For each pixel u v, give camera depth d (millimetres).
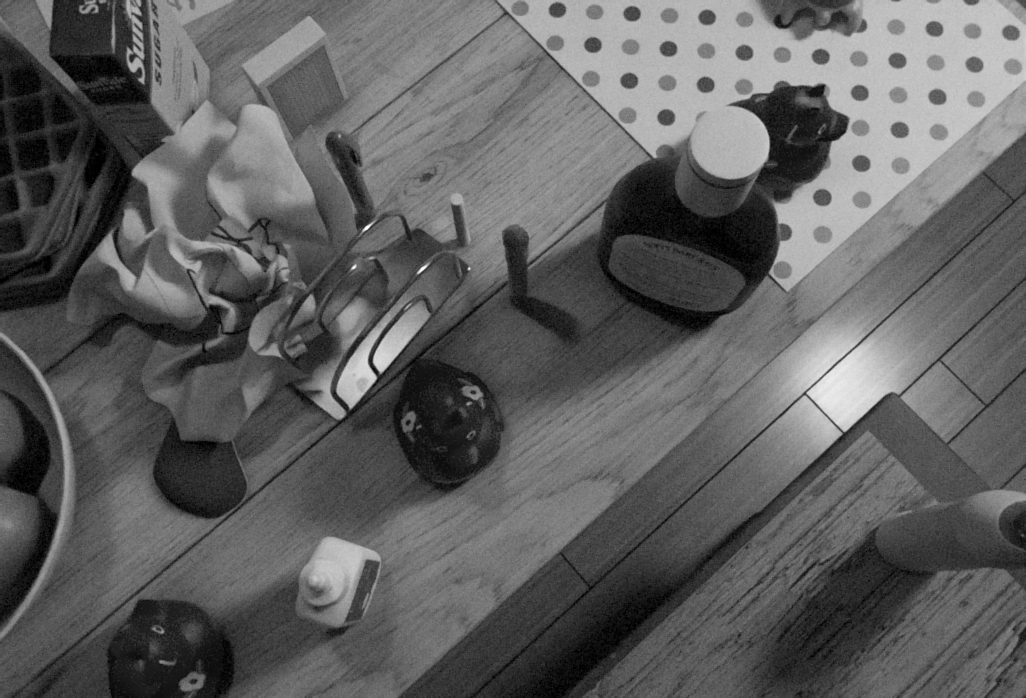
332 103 762
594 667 963
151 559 686
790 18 773
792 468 1453
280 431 708
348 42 785
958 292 1517
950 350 1494
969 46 775
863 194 745
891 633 963
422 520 691
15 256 671
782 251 735
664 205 574
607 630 1399
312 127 767
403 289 635
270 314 638
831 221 740
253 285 672
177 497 688
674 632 965
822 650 959
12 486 693
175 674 620
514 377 715
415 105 771
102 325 730
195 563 685
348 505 694
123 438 708
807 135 678
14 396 656
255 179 693
